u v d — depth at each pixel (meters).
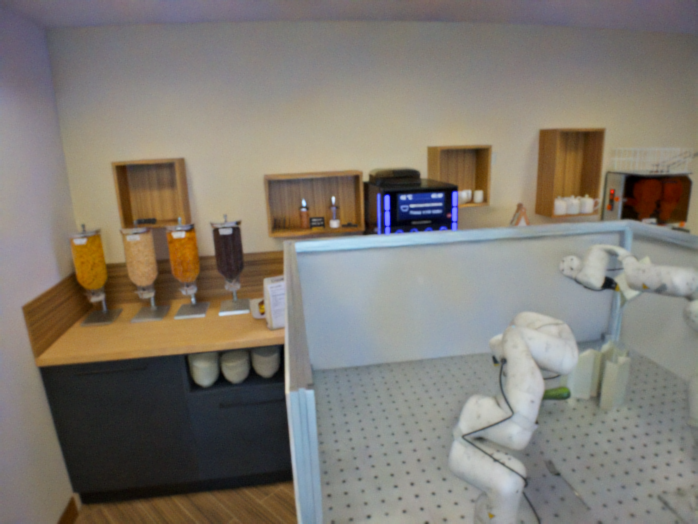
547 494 1.269
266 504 2.337
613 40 2.862
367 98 2.708
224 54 2.516
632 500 1.221
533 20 2.656
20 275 1.982
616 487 1.274
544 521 1.176
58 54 2.371
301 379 0.787
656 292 1.229
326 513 1.244
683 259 1.793
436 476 1.369
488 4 2.326
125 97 2.486
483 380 1.914
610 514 1.180
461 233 1.950
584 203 2.917
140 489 2.371
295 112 2.661
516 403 0.958
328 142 2.736
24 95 2.099
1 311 1.816
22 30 2.093
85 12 2.125
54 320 2.225
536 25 2.757
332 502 1.283
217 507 2.322
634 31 2.869
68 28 2.347
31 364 2.009
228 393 2.257
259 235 2.811
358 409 1.744
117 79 2.455
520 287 2.103
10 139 1.964
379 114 2.743
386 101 2.730
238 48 2.520
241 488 2.456
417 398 1.803
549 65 2.836
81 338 2.254
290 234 2.638
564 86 2.887
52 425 2.139
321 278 1.955
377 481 1.360
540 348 1.012
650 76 2.968
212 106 2.576
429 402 1.771
